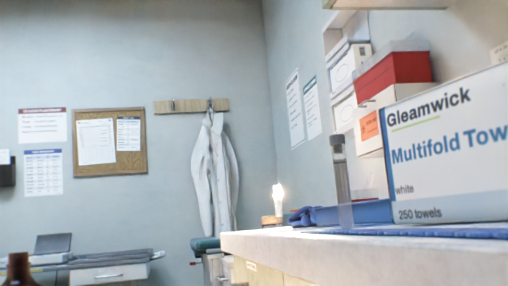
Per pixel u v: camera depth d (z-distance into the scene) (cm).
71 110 290.4
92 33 301.8
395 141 39.6
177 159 298.1
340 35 186.5
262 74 317.1
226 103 307.7
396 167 39.6
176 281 286.1
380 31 155.8
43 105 289.4
